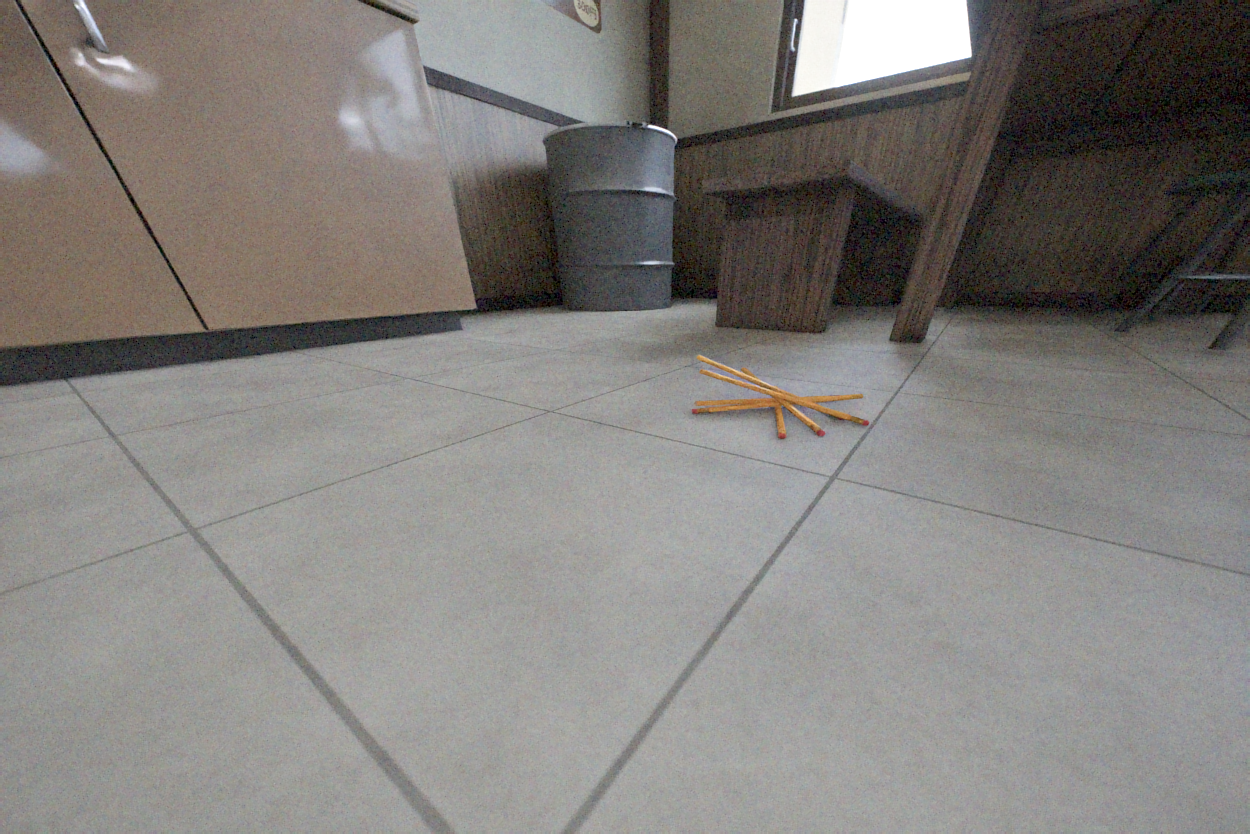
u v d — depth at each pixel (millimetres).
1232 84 1002
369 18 783
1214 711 151
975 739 143
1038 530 256
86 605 207
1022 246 1542
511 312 1669
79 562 239
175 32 621
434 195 966
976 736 144
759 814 125
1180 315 1293
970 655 174
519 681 166
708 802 127
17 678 170
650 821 123
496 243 1648
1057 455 356
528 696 160
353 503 296
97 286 639
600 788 131
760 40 1691
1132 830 120
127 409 513
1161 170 1298
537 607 202
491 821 124
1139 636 182
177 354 768
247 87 693
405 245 952
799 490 306
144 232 657
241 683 167
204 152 679
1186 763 136
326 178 808
